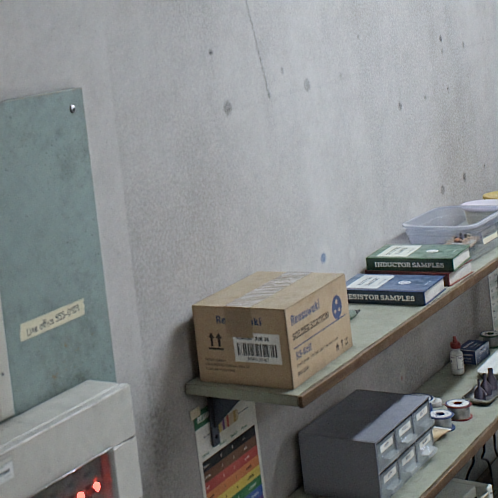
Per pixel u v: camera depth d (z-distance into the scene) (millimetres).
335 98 2454
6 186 1582
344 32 2513
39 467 1476
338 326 1973
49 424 1509
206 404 1972
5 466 1426
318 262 2337
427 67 2877
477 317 3023
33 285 1611
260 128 2190
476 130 3121
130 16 1879
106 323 1736
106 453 1591
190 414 1928
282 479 2157
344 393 2385
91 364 1700
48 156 1658
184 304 1941
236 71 2135
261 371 1850
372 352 1998
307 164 2330
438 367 2790
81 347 1685
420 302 2226
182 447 1905
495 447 2939
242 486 2042
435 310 2234
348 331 2005
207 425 1967
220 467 1990
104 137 1800
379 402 2276
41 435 1484
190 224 1974
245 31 2172
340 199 2437
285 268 2226
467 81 3095
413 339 2684
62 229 1670
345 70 2503
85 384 1663
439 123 2913
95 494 1578
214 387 1882
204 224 2009
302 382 1846
